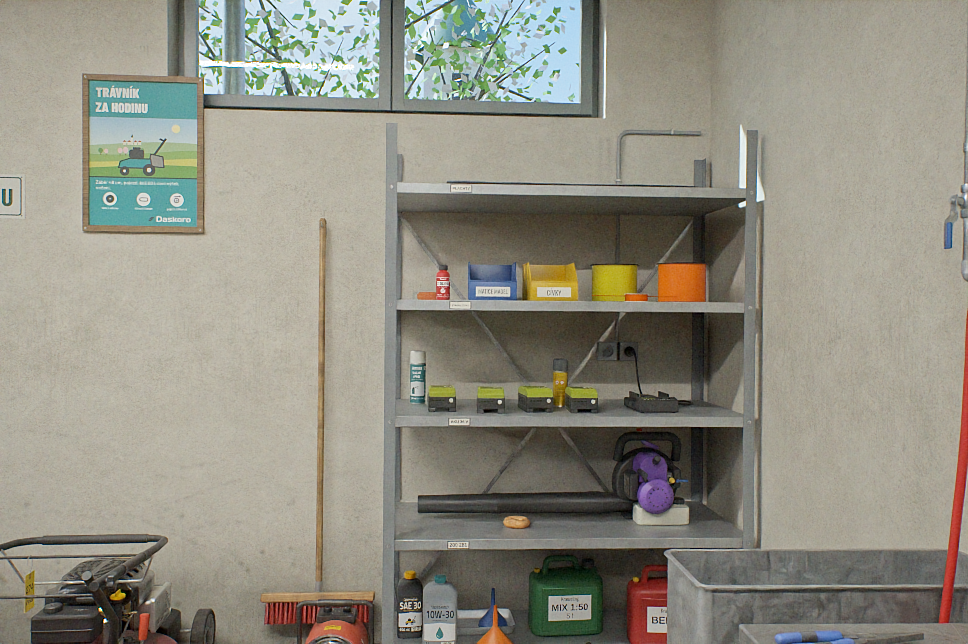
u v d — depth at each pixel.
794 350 2.442
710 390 3.153
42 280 3.034
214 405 3.074
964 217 1.578
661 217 3.171
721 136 3.060
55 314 3.038
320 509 3.031
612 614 3.093
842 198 2.171
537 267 2.885
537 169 3.141
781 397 2.528
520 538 2.624
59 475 3.043
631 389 3.168
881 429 1.979
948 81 1.742
